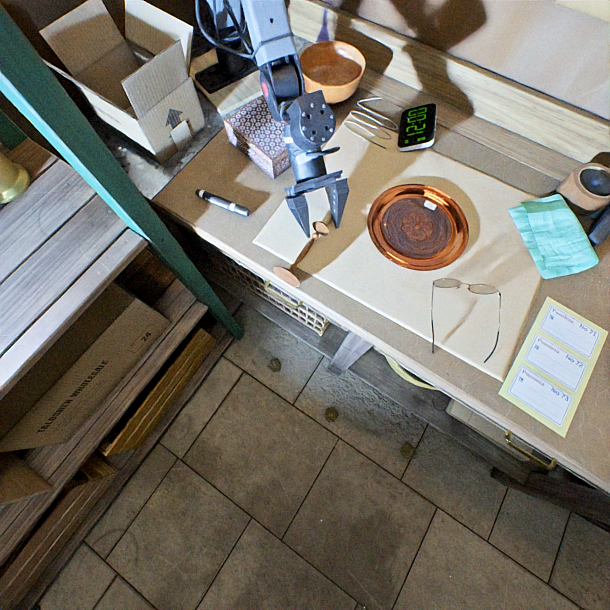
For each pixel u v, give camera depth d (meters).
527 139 0.760
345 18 0.773
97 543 1.194
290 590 1.151
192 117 0.715
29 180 0.621
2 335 0.518
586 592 1.155
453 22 0.680
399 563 1.180
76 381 0.731
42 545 0.964
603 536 1.213
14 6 0.580
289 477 1.273
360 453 1.308
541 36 0.620
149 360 0.912
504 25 0.637
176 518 1.223
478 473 1.283
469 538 1.208
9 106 0.649
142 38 0.665
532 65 0.663
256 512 1.232
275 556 1.185
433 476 1.278
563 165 0.734
